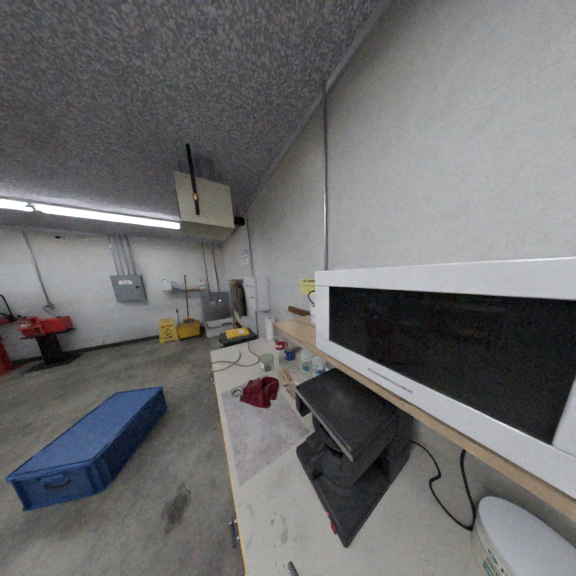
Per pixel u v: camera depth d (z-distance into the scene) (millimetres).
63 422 1313
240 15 463
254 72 592
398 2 422
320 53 546
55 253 2317
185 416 1339
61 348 2468
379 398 381
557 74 264
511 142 309
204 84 625
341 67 565
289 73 598
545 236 293
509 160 314
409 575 282
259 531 335
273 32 497
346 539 305
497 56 309
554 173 278
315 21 477
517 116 300
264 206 1328
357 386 423
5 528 752
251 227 1683
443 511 356
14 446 1130
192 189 990
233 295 2711
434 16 371
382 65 473
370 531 331
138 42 510
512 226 321
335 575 284
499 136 319
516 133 303
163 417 1335
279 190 1083
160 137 853
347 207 645
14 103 674
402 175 469
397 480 412
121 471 965
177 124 784
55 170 1083
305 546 315
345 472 287
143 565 645
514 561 241
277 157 1014
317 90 655
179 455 1044
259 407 644
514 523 277
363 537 324
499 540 260
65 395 1625
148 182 1244
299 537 326
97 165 1047
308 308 986
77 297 2490
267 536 328
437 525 337
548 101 273
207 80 613
